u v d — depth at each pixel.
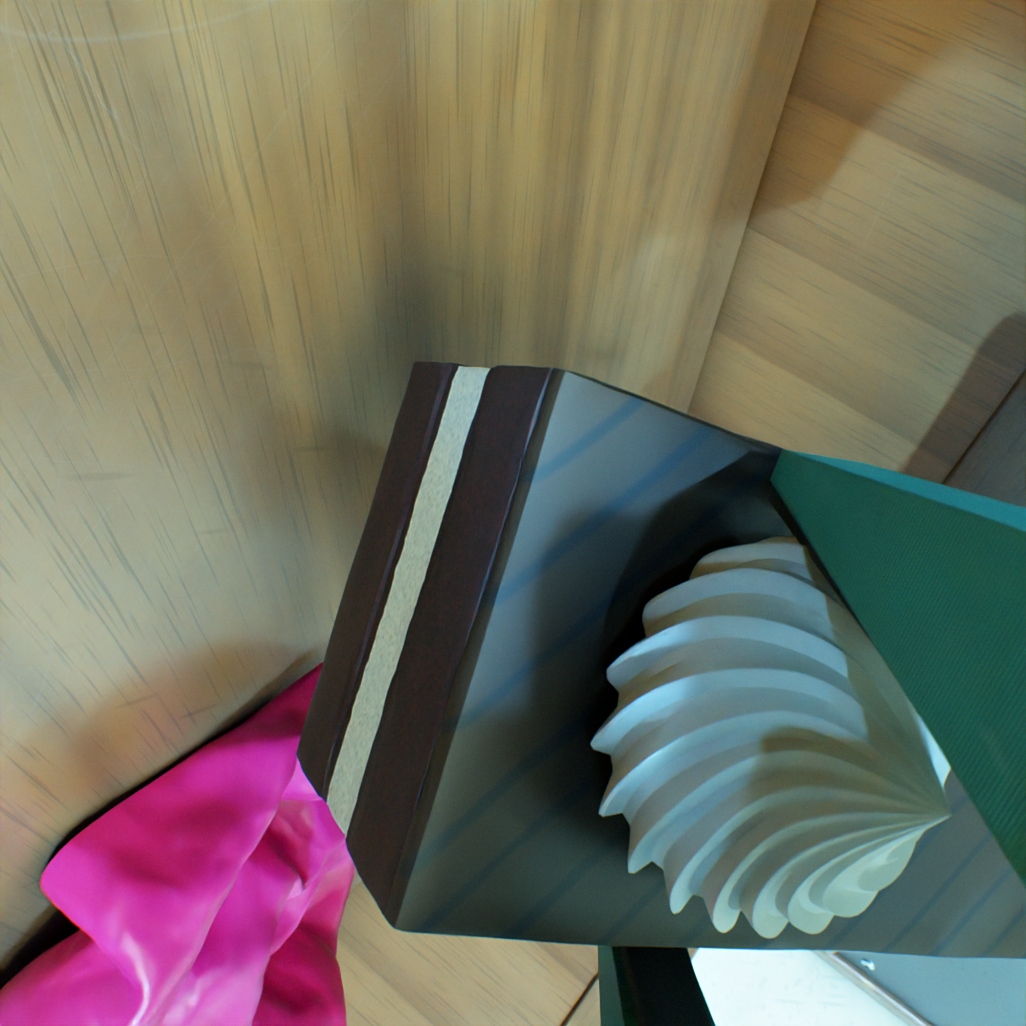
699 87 0.281
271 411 0.198
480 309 0.248
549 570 0.084
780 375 0.450
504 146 0.213
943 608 0.060
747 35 0.288
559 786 0.088
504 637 0.083
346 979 0.482
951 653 0.058
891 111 0.332
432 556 0.098
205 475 0.192
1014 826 0.050
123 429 0.165
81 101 0.123
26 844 0.214
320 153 0.166
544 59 0.206
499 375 0.093
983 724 0.054
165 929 0.220
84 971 0.221
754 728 0.073
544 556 0.083
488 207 0.222
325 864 0.314
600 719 0.089
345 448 0.231
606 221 0.281
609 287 0.313
